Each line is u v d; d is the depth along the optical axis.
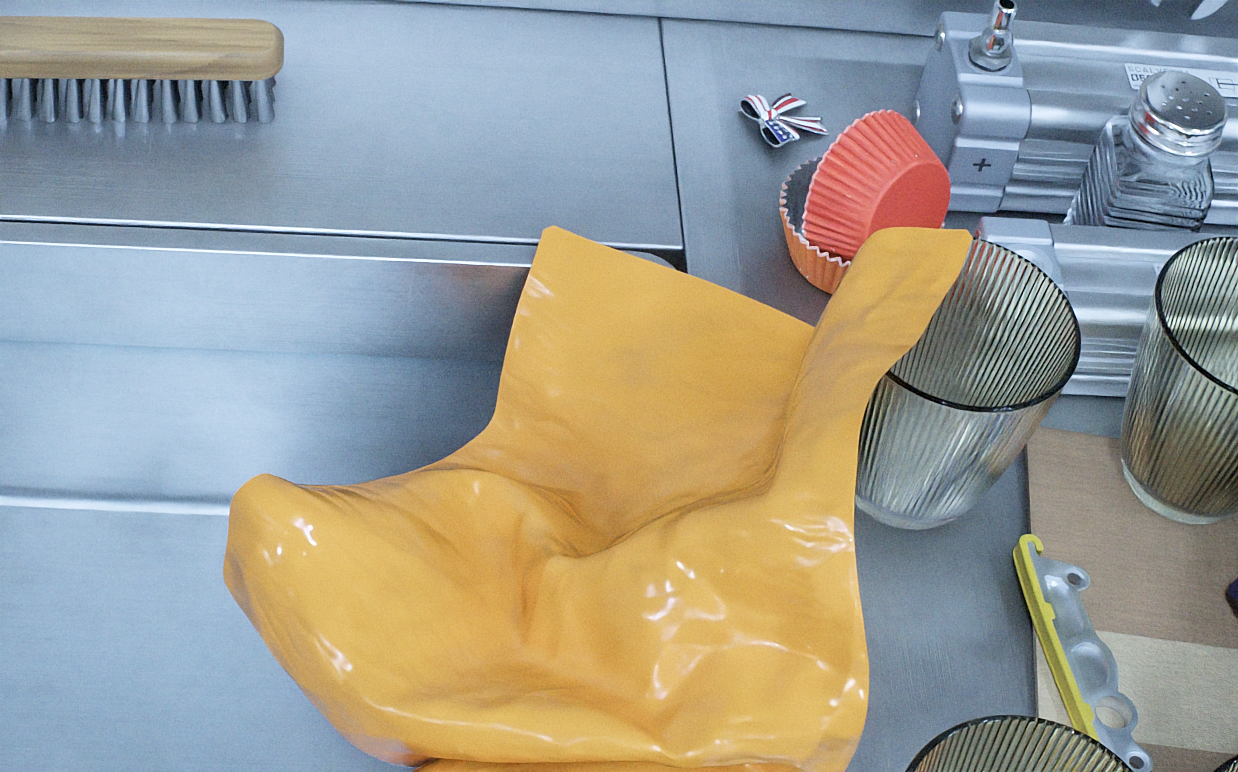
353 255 0.892
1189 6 1.021
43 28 0.899
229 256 0.887
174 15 0.971
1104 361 0.874
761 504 0.723
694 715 0.733
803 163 0.961
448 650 0.778
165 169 0.908
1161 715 0.789
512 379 0.906
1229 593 0.820
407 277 0.903
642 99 0.974
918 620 0.809
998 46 0.910
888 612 0.809
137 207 0.892
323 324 0.922
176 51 0.900
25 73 0.894
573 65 0.983
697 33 1.009
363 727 0.767
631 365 0.876
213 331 0.921
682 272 0.886
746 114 0.969
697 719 0.731
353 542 0.787
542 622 0.788
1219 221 0.964
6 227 0.877
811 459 0.717
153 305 0.907
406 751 0.765
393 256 0.894
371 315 0.919
